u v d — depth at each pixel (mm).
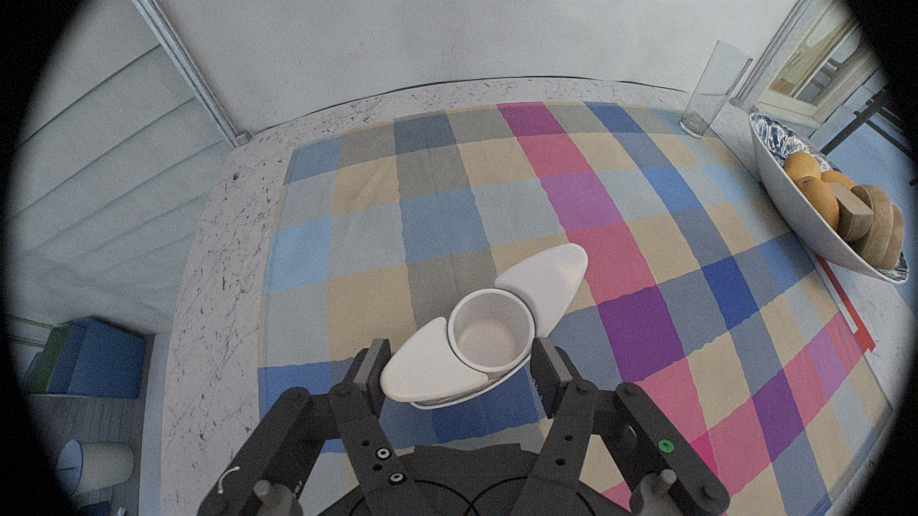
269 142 338
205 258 240
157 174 379
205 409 161
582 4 285
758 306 192
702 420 150
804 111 577
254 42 235
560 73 400
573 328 199
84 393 549
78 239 378
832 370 142
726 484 118
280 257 236
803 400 136
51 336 606
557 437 63
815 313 178
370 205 261
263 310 209
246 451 52
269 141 340
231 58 242
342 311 209
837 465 96
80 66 153
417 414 172
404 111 345
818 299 186
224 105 294
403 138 311
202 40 201
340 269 228
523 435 163
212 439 148
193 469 131
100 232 401
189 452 138
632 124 334
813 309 180
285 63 282
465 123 323
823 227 159
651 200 260
